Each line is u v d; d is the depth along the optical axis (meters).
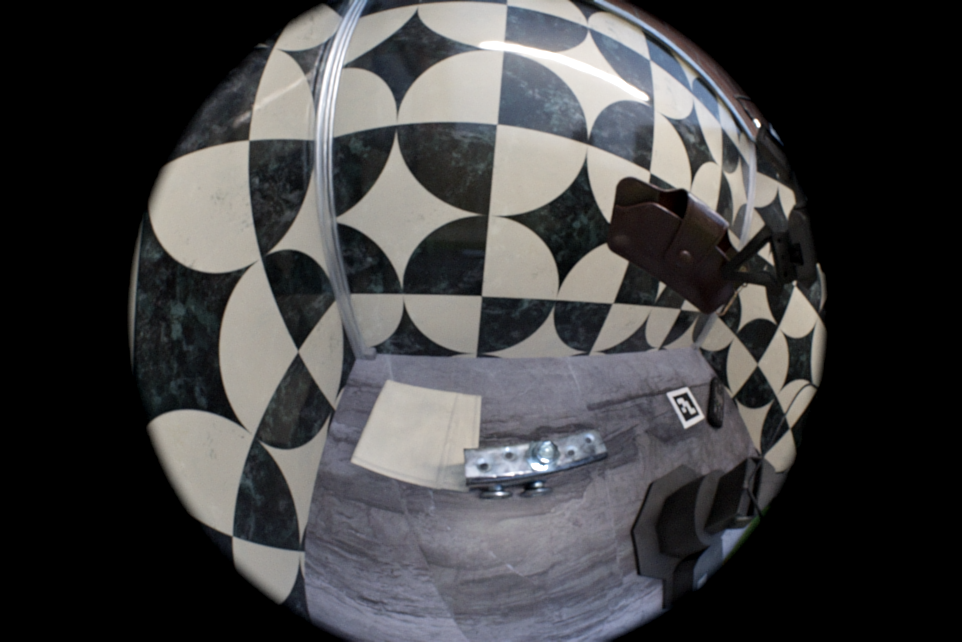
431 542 0.150
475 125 0.189
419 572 0.113
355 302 0.320
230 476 0.053
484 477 0.135
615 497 0.187
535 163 0.219
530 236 0.276
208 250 0.064
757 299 0.213
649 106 0.139
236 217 0.087
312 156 0.166
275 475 0.113
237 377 0.101
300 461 0.164
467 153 0.210
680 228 0.120
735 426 0.206
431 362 0.384
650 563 0.072
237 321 0.107
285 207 0.151
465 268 0.300
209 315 0.073
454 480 0.221
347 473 0.202
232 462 0.064
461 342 0.379
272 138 0.090
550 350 0.404
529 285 0.320
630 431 0.272
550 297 0.334
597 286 0.325
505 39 0.105
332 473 0.196
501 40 0.107
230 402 0.086
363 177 0.214
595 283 0.322
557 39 0.095
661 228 0.137
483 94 0.163
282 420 0.154
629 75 0.111
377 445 0.242
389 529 0.155
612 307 0.352
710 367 0.380
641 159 0.199
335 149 0.183
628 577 0.071
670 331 0.405
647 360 0.412
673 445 0.232
